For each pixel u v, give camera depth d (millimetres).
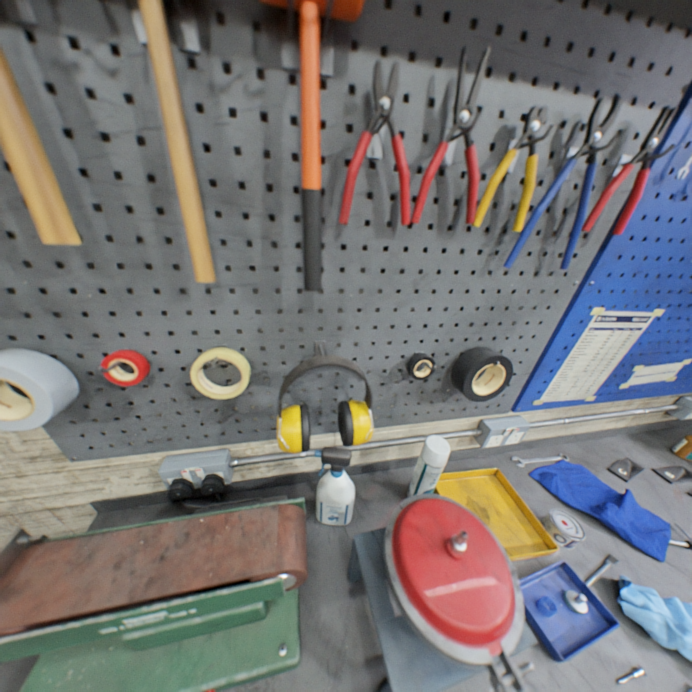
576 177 409
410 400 611
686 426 1036
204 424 526
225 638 424
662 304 606
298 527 437
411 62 318
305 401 578
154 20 225
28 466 524
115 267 351
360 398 575
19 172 245
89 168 295
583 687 428
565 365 655
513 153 346
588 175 384
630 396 800
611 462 852
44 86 257
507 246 449
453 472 748
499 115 365
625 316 602
